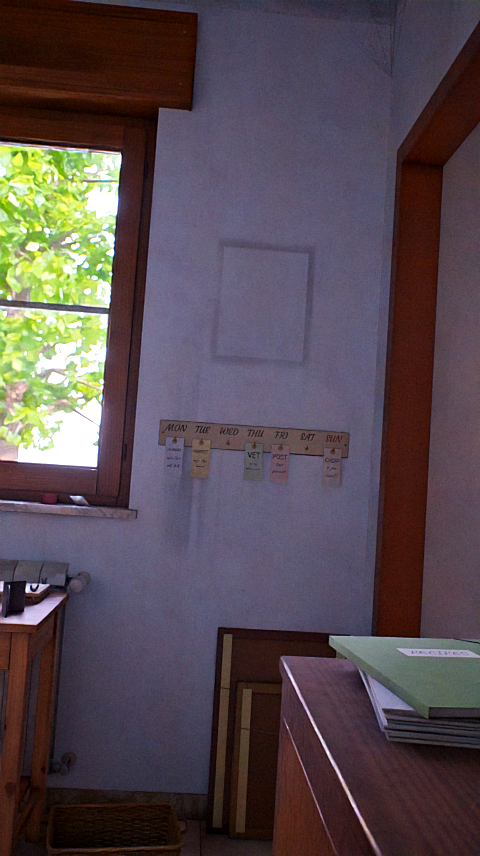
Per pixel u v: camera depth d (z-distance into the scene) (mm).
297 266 2602
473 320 2628
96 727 2463
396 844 528
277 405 2567
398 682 804
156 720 2476
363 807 585
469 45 1835
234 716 2437
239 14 2646
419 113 2272
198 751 2478
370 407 2586
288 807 930
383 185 2639
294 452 2543
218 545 2524
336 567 2544
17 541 2485
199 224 2590
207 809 2373
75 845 2115
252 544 2532
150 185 2679
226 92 2625
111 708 2469
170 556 2512
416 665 888
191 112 2613
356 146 2642
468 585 2568
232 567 2523
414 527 2340
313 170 2627
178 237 2582
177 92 2549
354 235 2621
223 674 2457
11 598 1972
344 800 619
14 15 2535
